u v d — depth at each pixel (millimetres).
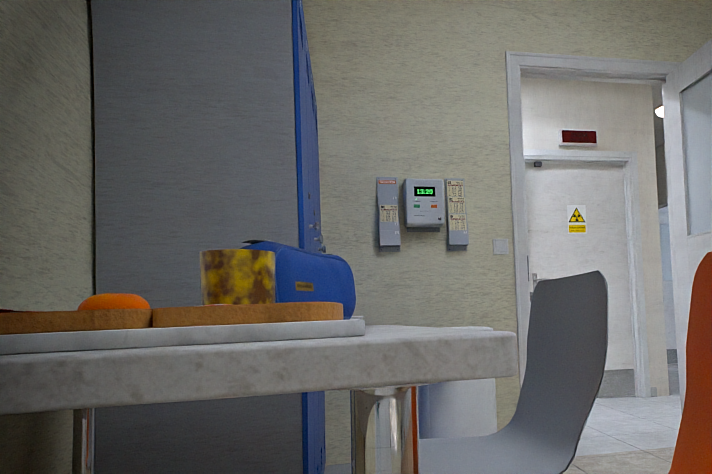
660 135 7022
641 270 5113
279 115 1640
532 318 1447
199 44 1603
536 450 1208
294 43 1664
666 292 7961
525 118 4965
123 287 1523
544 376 1340
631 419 4050
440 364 315
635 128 5201
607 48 3269
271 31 1650
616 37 3287
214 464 1546
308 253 846
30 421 1219
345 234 2871
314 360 300
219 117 1603
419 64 3013
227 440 1556
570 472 2768
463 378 318
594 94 5128
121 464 1496
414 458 366
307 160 1910
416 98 2998
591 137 5024
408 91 2991
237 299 650
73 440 1244
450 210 2963
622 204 5206
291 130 1645
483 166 3058
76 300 1426
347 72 2925
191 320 383
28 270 1221
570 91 5077
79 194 1458
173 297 1548
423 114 3001
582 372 1169
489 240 3040
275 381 295
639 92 5232
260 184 1616
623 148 5161
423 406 2437
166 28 1587
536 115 4990
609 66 3253
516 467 1137
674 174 3267
